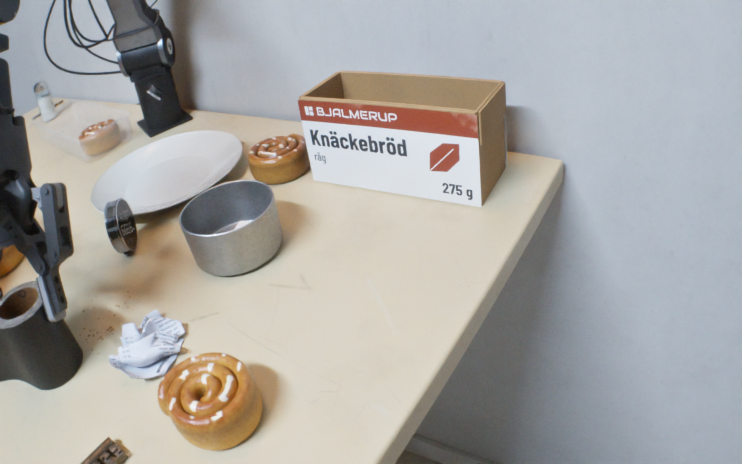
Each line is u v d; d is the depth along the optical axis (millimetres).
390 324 425
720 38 460
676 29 479
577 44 539
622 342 715
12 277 519
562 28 537
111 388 381
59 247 361
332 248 514
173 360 403
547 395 844
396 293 454
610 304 692
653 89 524
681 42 483
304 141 638
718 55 470
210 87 838
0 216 345
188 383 340
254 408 340
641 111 543
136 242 549
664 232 601
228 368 360
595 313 712
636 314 680
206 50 799
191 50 815
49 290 366
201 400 336
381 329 421
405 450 1138
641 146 563
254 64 766
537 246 701
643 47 506
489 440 990
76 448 330
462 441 1034
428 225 530
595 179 612
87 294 484
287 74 747
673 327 661
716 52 470
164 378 348
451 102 586
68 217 380
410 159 549
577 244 670
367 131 552
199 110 882
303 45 707
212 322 441
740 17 439
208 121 820
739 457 718
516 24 559
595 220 639
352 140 567
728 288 593
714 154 524
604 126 573
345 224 545
